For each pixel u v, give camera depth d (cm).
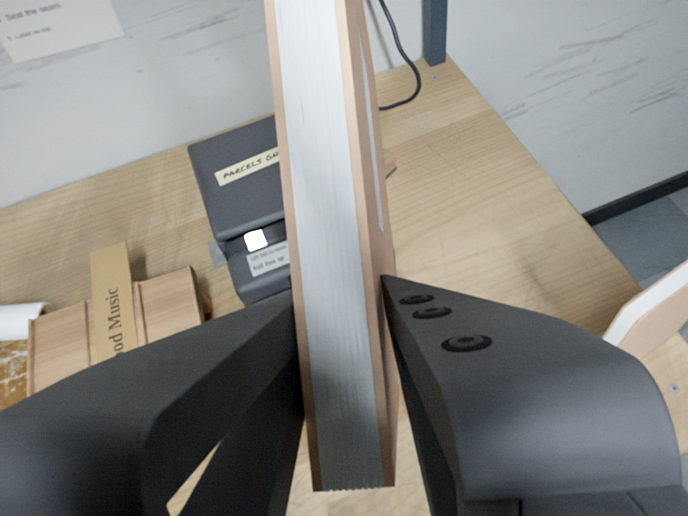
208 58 82.9
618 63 120.5
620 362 5.2
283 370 10.6
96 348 61.9
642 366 5.1
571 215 74.6
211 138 68.1
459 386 5.2
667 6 112.1
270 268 60.4
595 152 145.9
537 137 130.7
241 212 61.0
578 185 156.4
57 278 78.8
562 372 5.2
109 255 69.0
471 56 102.6
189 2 75.4
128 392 6.1
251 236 68.6
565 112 127.1
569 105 125.6
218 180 64.0
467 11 94.2
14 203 90.0
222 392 7.0
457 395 5.1
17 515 5.2
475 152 82.8
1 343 73.9
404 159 83.6
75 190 88.1
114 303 64.9
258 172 64.1
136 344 61.5
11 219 86.2
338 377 10.1
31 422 5.6
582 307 67.1
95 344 62.3
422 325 7.5
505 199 77.3
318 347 10.2
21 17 68.6
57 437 5.4
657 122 145.9
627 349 49.2
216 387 6.8
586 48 112.8
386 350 12.1
